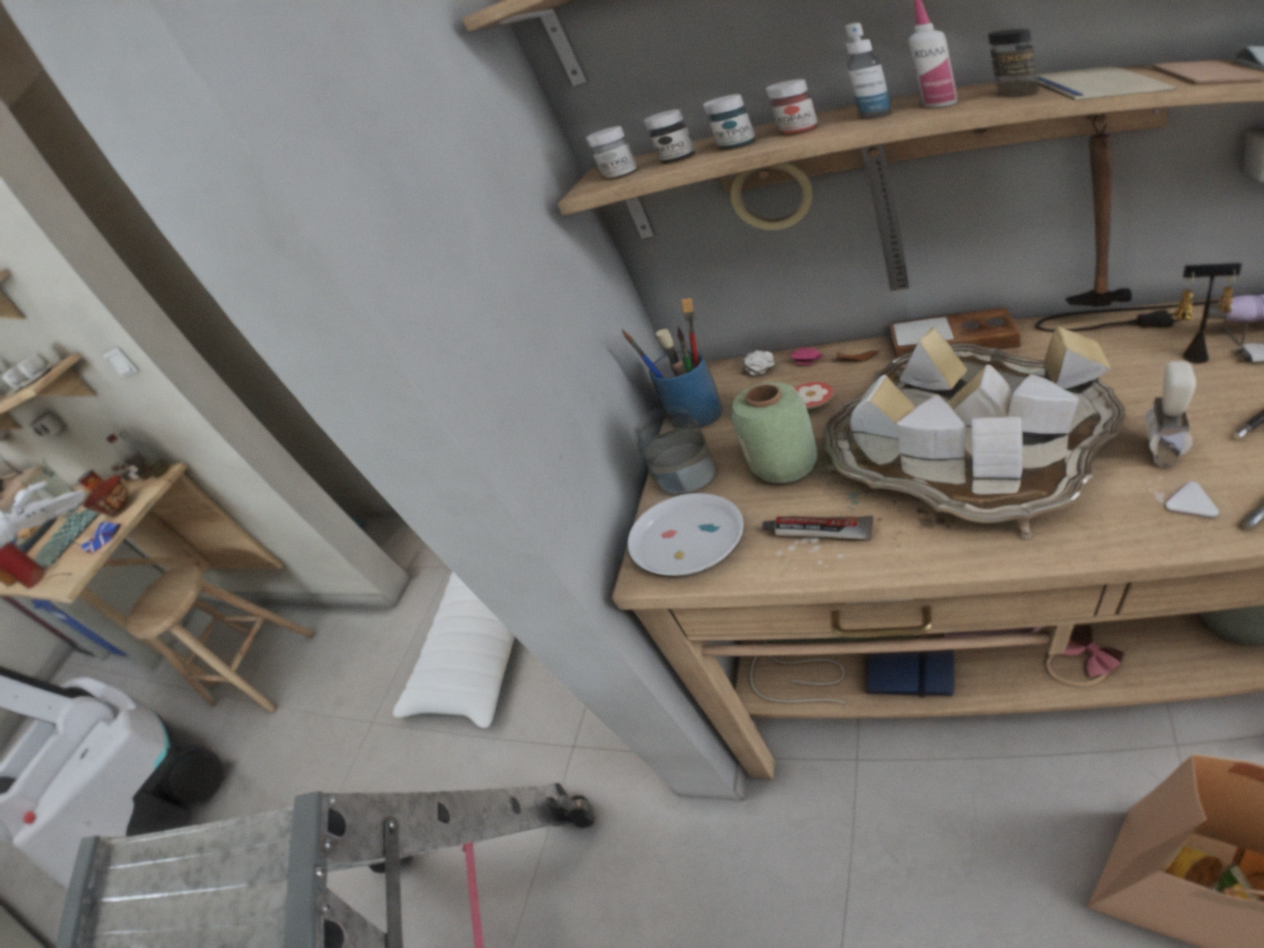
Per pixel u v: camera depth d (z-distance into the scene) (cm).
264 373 196.5
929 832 99.0
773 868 104.2
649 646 84.1
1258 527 47.2
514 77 68.5
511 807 102.7
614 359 85.1
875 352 88.9
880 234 76.0
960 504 60.9
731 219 84.2
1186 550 49.3
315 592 206.1
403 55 49.8
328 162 41.6
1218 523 49.6
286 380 51.1
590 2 65.1
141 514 149.0
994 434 60.0
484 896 116.7
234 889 56.3
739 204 76.4
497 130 63.8
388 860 65.6
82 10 28.0
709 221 85.2
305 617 210.1
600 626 72.0
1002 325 80.3
